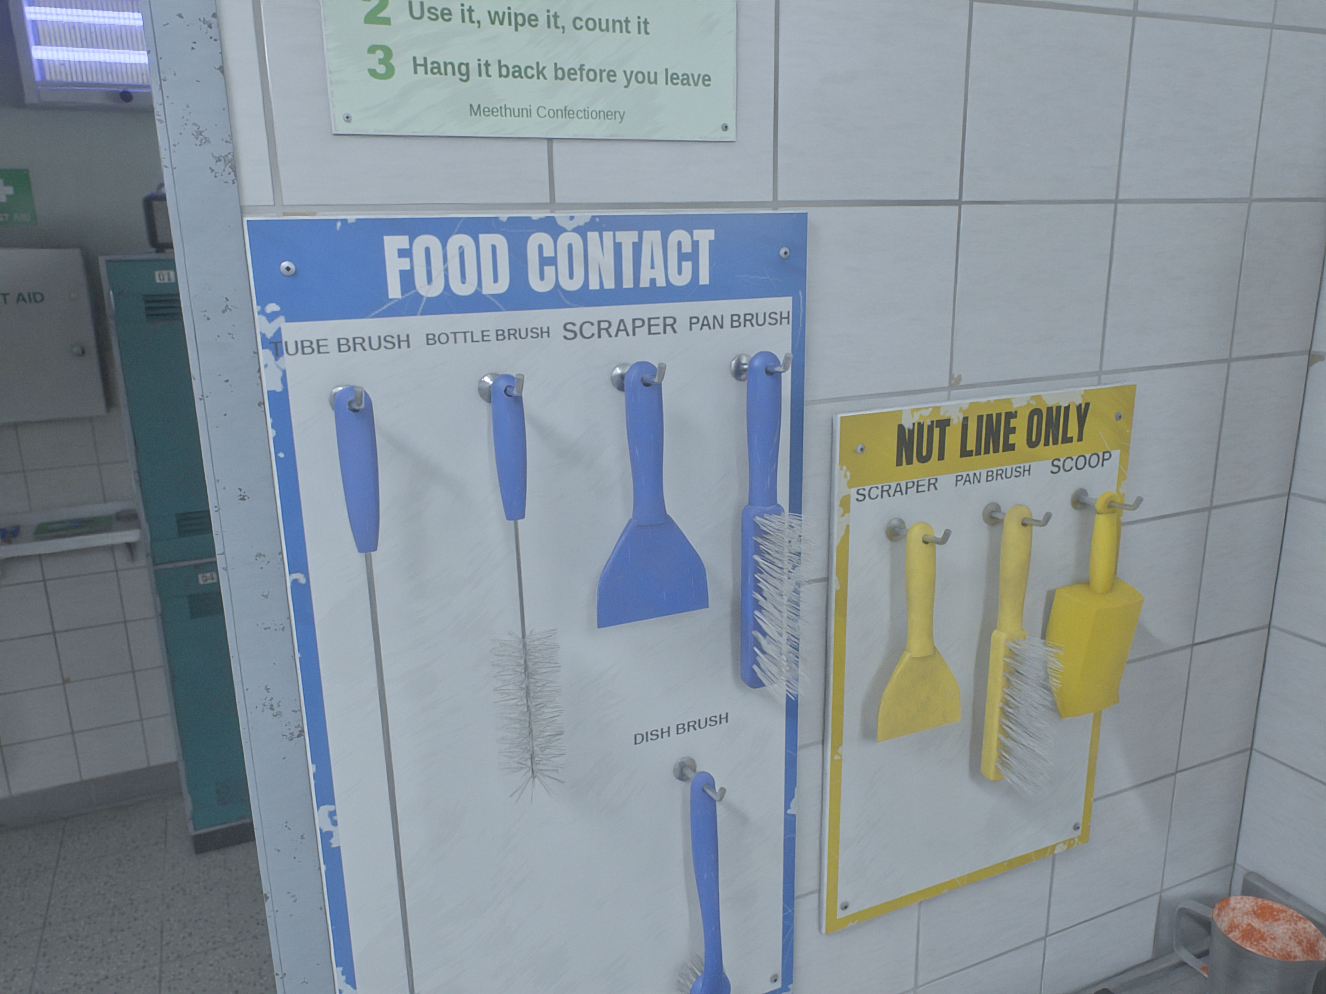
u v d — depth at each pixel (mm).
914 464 967
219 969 2613
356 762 801
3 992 2547
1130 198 1025
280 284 697
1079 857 1234
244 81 673
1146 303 1067
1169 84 1011
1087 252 1016
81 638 3209
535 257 768
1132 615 1049
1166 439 1128
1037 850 1175
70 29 2827
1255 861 1348
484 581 811
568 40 752
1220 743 1302
